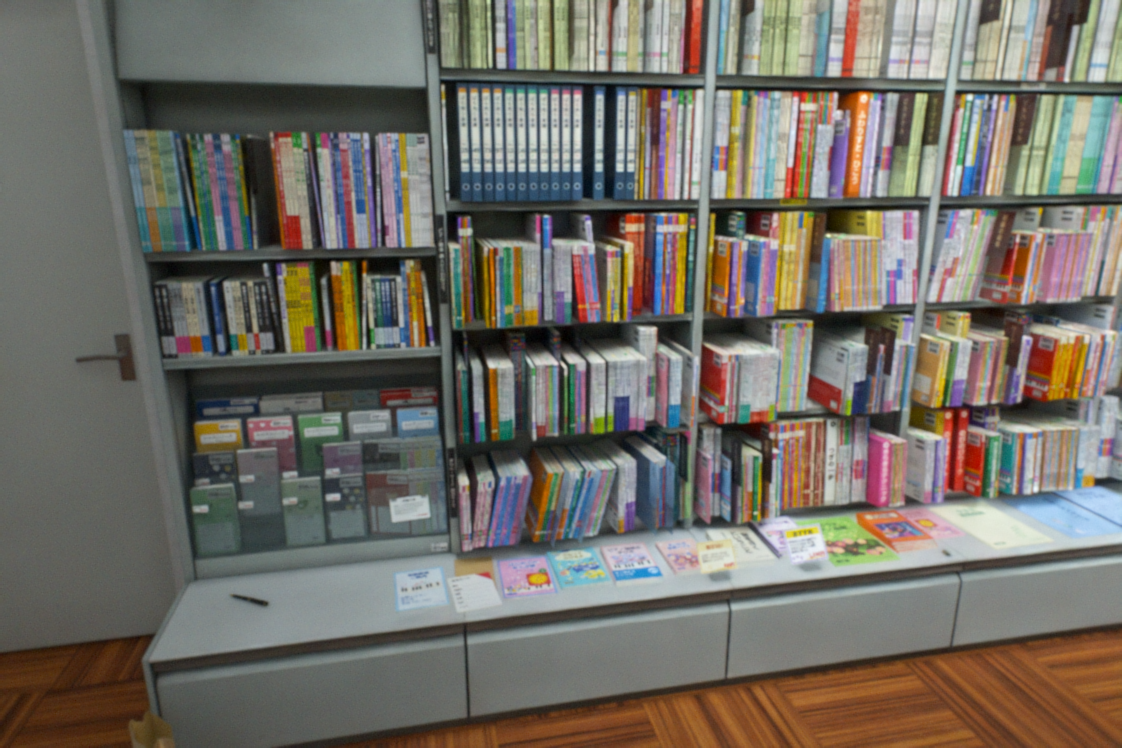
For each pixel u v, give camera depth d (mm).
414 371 2372
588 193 2148
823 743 2051
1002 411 2867
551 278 2134
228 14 1873
